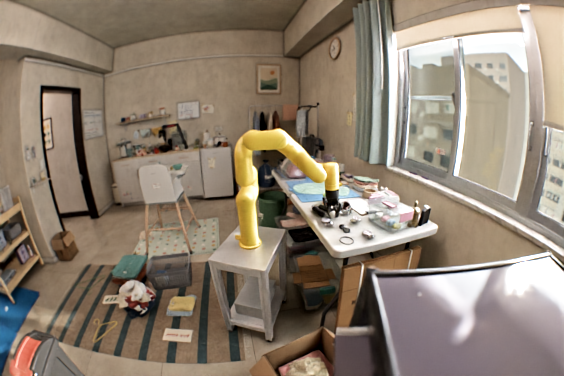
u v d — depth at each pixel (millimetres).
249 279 1437
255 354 1112
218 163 3374
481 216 922
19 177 1093
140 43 2675
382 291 293
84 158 2391
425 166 1462
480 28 633
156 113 3249
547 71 347
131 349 962
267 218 2384
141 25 2101
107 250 1981
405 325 227
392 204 1082
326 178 1100
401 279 313
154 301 1351
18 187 1111
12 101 771
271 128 3382
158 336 1125
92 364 726
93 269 1620
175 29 2613
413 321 230
